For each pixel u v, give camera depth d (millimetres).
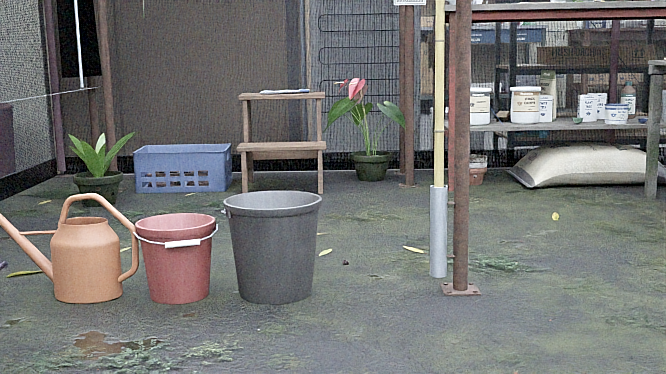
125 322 1954
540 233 2792
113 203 3460
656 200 3337
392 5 4274
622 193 3505
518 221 2987
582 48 4404
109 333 1880
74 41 3772
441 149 2081
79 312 2035
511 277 2264
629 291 2124
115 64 4220
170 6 4162
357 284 2231
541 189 3634
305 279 2098
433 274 2137
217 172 3709
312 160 4299
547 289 2154
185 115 4300
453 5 3444
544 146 3912
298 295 2090
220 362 1692
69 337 1858
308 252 2085
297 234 2038
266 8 4160
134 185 3948
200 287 2108
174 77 4262
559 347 1741
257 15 4197
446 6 3445
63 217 2139
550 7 3441
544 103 3760
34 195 3721
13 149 3969
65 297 2111
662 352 1702
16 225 3080
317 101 3731
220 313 2007
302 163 4303
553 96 3803
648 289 2138
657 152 3342
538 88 3659
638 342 1761
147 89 4242
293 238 2034
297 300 2092
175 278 2064
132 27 4215
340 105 3838
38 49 4070
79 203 3502
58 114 4224
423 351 1733
